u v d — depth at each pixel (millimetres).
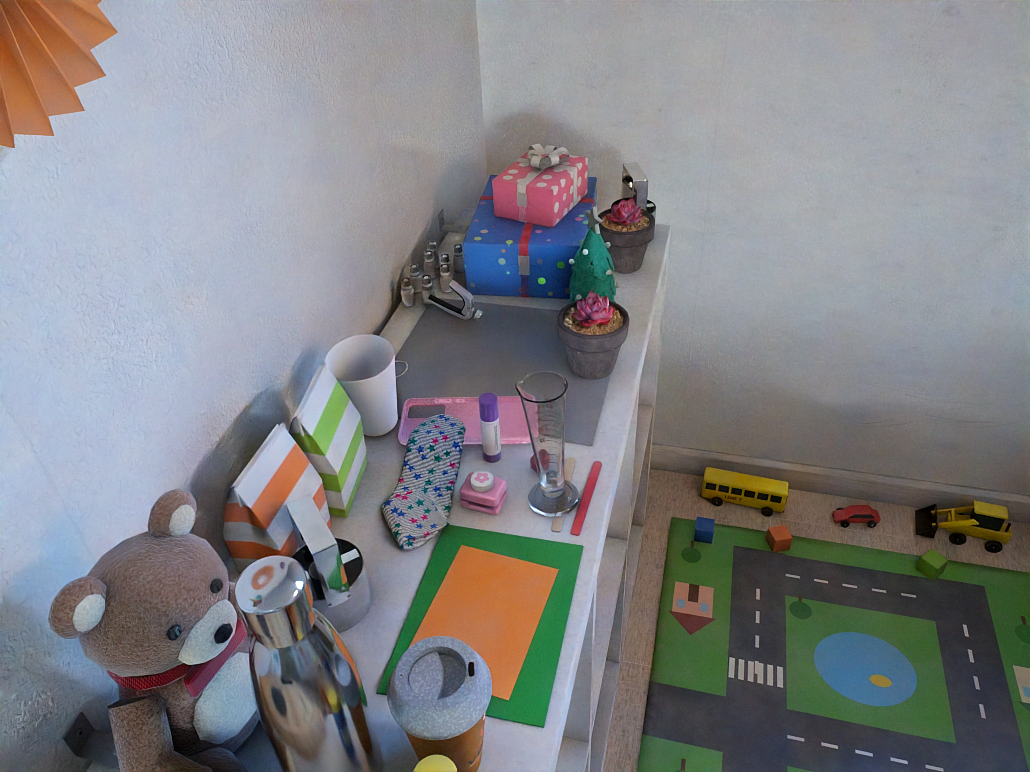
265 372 889
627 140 1512
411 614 765
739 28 1347
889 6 1273
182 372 746
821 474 1862
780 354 1711
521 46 1456
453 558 817
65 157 583
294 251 918
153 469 723
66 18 542
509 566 805
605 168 1557
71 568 639
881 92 1351
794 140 1435
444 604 772
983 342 1578
